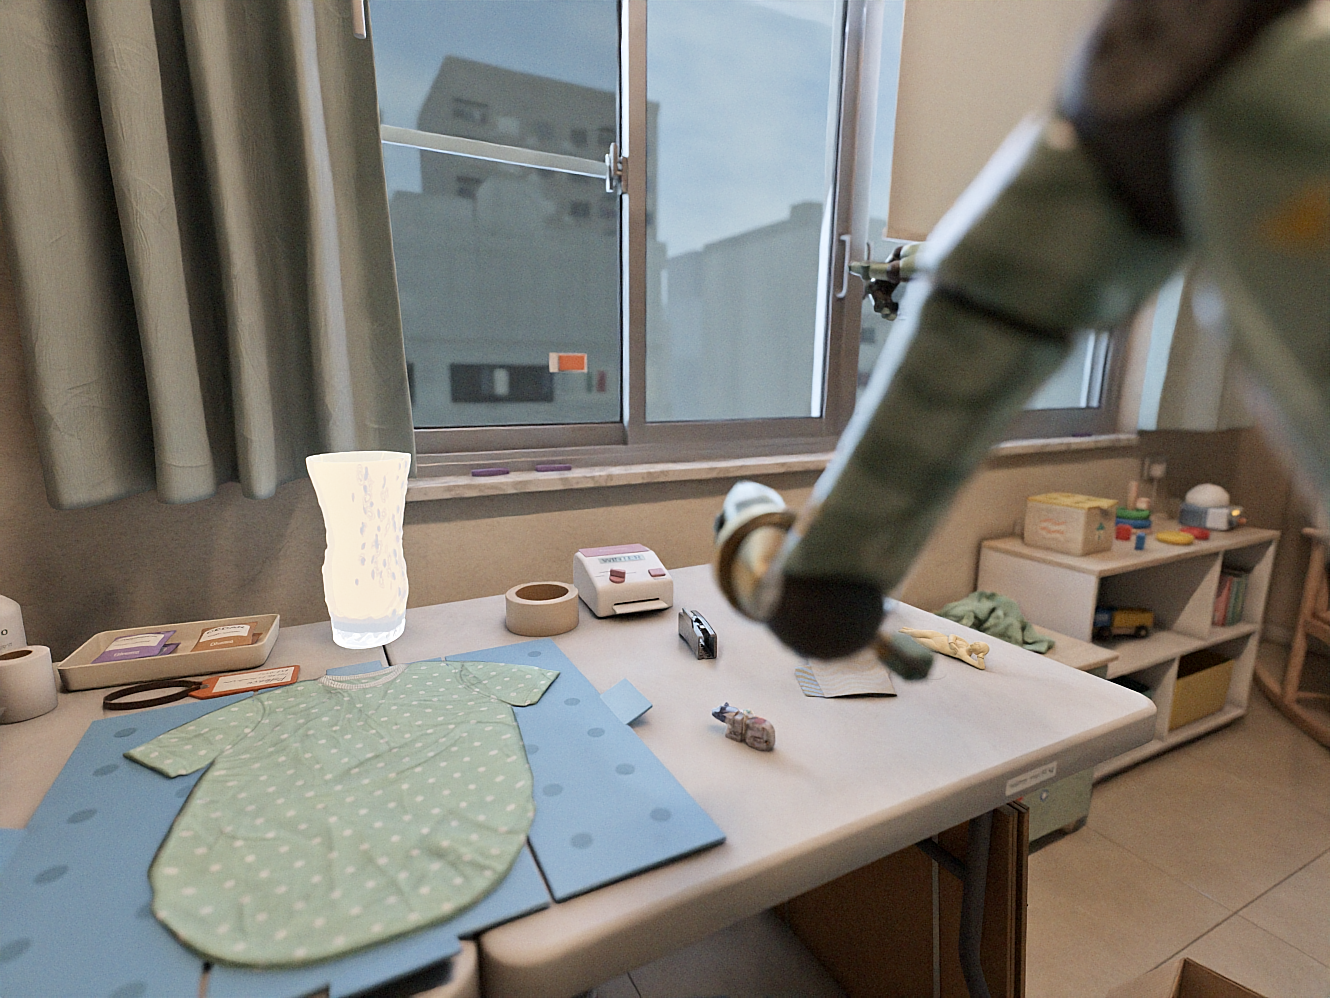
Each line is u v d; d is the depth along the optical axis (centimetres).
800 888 52.2
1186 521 213.2
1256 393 14.6
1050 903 145.0
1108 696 76.8
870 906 111.6
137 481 94.3
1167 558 179.2
